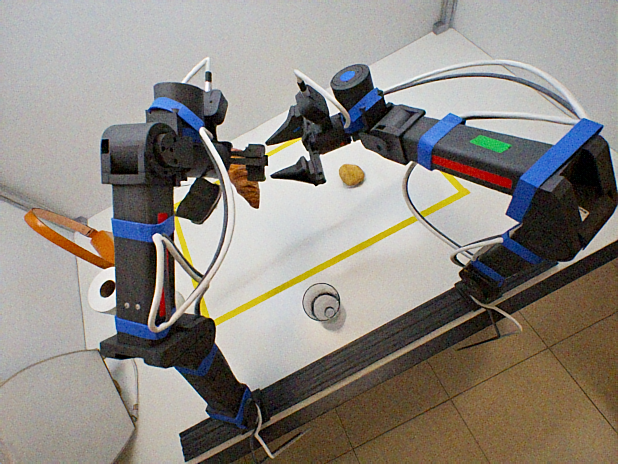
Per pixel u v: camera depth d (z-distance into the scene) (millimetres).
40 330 789
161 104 380
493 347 1322
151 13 705
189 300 356
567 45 755
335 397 700
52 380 646
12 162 835
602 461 1108
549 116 343
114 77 777
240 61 879
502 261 485
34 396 607
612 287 1311
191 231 970
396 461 1242
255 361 768
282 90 1014
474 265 556
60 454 599
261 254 883
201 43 799
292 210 917
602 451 1119
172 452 728
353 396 693
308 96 468
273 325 794
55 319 846
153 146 339
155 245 353
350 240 839
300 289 816
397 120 467
